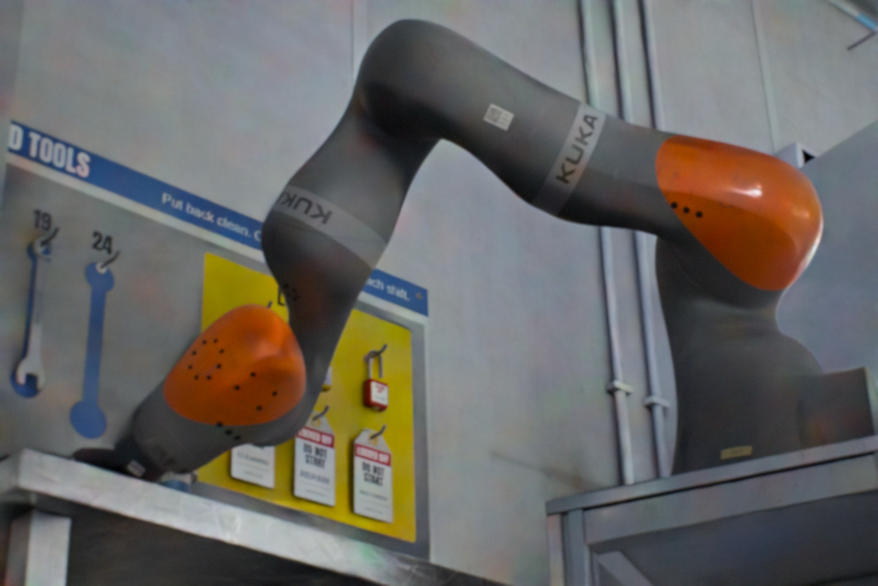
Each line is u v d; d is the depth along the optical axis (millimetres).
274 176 2757
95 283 2399
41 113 2475
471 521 2753
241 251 2618
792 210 1958
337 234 1925
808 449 1707
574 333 3136
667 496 1742
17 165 2387
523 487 2871
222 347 1893
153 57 2676
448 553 2688
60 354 2310
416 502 2662
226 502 2404
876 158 3250
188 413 1899
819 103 4174
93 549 1698
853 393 1872
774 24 4177
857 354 3143
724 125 3814
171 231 2536
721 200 1953
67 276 2370
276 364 1885
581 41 3547
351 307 1986
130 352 2393
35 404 2251
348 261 1934
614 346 3173
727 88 3890
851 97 4308
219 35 2800
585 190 1990
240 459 2438
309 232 1921
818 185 3350
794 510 1700
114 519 1636
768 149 3909
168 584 1791
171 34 2724
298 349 1922
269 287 2628
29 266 2333
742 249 1965
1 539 1664
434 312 2893
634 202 1981
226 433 1908
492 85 1945
